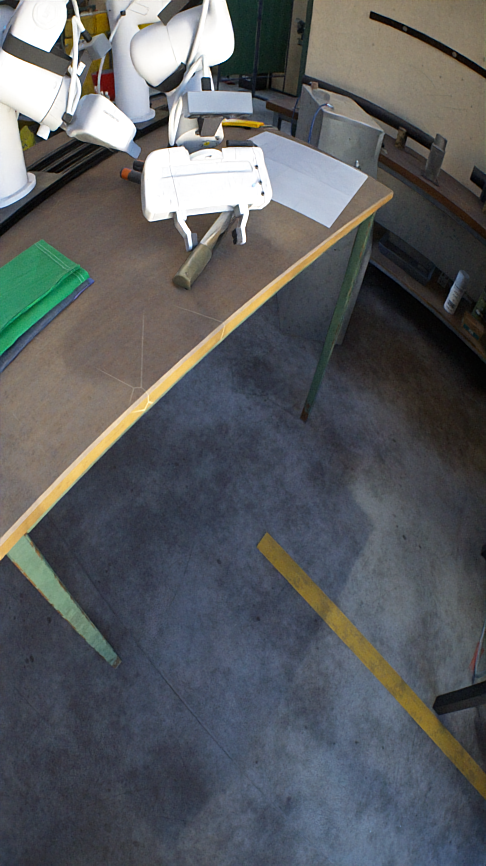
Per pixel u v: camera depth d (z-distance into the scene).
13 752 0.866
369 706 0.929
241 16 2.835
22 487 0.326
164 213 0.437
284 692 0.959
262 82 4.072
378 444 1.323
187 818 0.817
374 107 1.278
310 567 1.116
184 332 0.413
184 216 0.442
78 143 0.723
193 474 1.253
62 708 0.931
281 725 0.920
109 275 0.464
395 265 1.574
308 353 1.520
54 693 0.947
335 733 0.903
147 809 0.825
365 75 1.310
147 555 1.130
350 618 1.044
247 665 0.993
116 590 1.082
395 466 1.282
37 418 0.360
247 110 0.346
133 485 1.232
